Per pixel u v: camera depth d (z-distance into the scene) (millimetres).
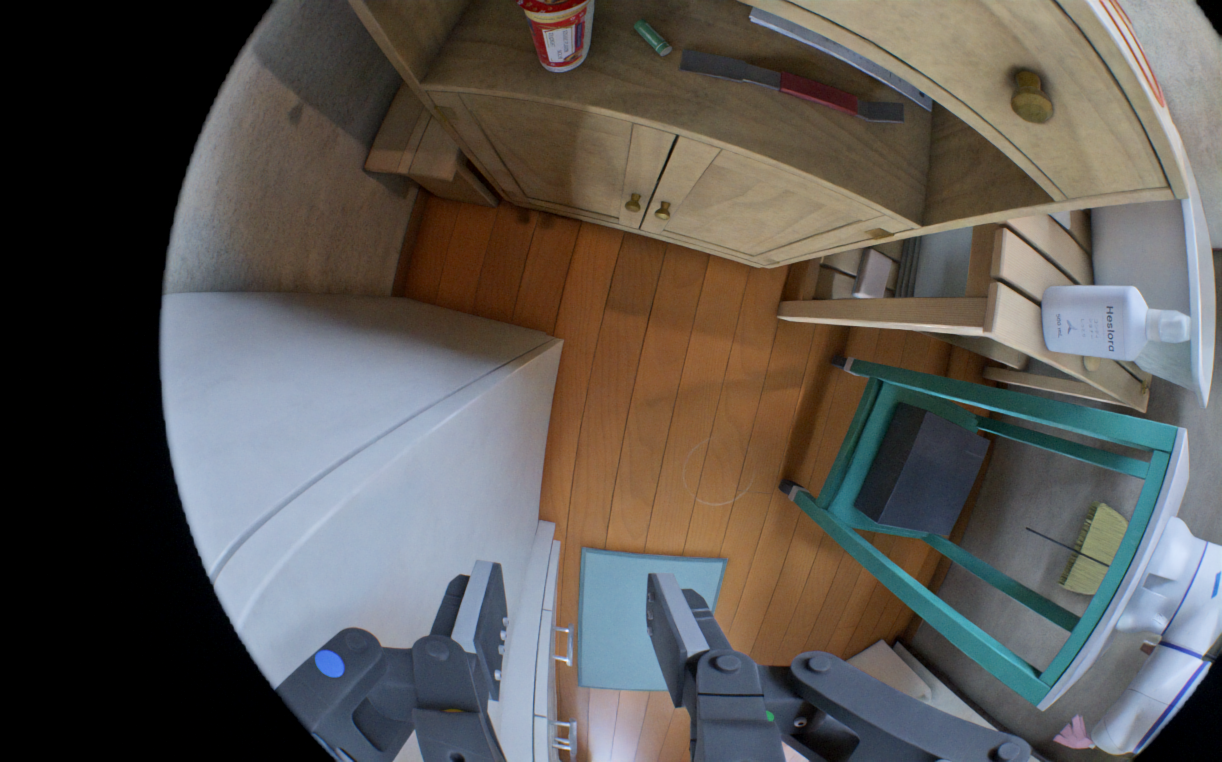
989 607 1017
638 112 334
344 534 77
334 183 367
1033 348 424
